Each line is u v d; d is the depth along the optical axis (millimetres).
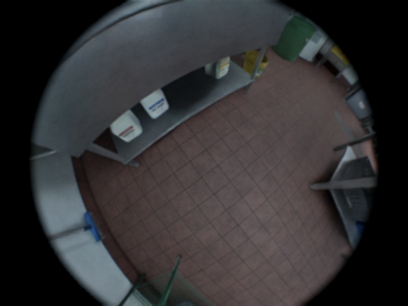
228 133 989
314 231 790
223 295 689
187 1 170
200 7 200
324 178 896
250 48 472
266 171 921
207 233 827
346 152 718
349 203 594
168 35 248
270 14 288
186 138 982
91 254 499
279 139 979
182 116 809
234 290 700
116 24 141
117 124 585
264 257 767
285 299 629
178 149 963
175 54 326
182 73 423
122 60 234
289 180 902
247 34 374
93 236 619
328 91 1162
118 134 637
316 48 1061
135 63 270
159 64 327
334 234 759
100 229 722
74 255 382
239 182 906
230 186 901
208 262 772
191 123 1010
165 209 866
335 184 595
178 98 843
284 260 748
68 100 197
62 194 550
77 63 150
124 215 849
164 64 338
